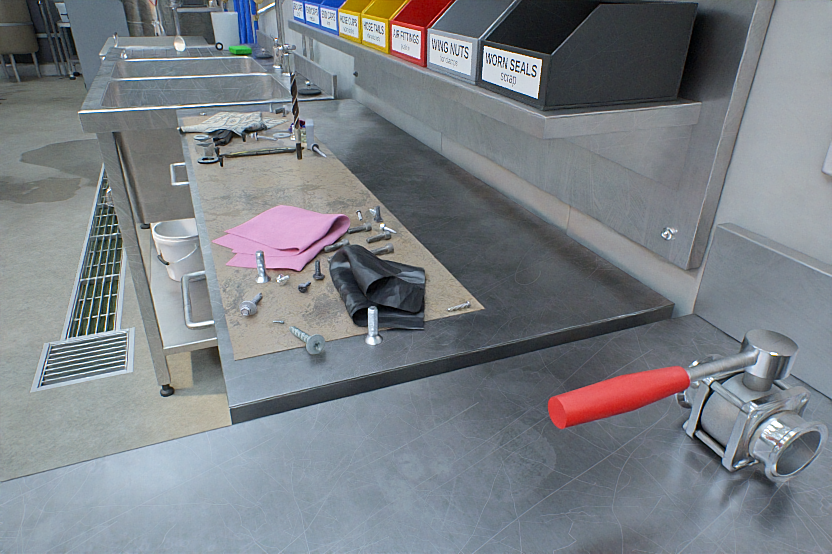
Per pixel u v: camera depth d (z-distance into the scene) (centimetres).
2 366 198.8
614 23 50.2
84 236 295.0
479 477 40.6
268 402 48.2
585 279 67.1
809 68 47.9
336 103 154.7
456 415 46.2
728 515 38.1
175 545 35.6
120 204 155.0
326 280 66.0
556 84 50.9
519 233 78.7
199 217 82.5
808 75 48.1
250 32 302.3
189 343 180.6
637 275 70.6
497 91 58.5
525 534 36.5
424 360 52.7
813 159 48.8
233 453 42.4
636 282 66.6
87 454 163.3
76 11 533.6
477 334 56.6
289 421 45.4
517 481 40.3
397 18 82.9
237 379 50.0
